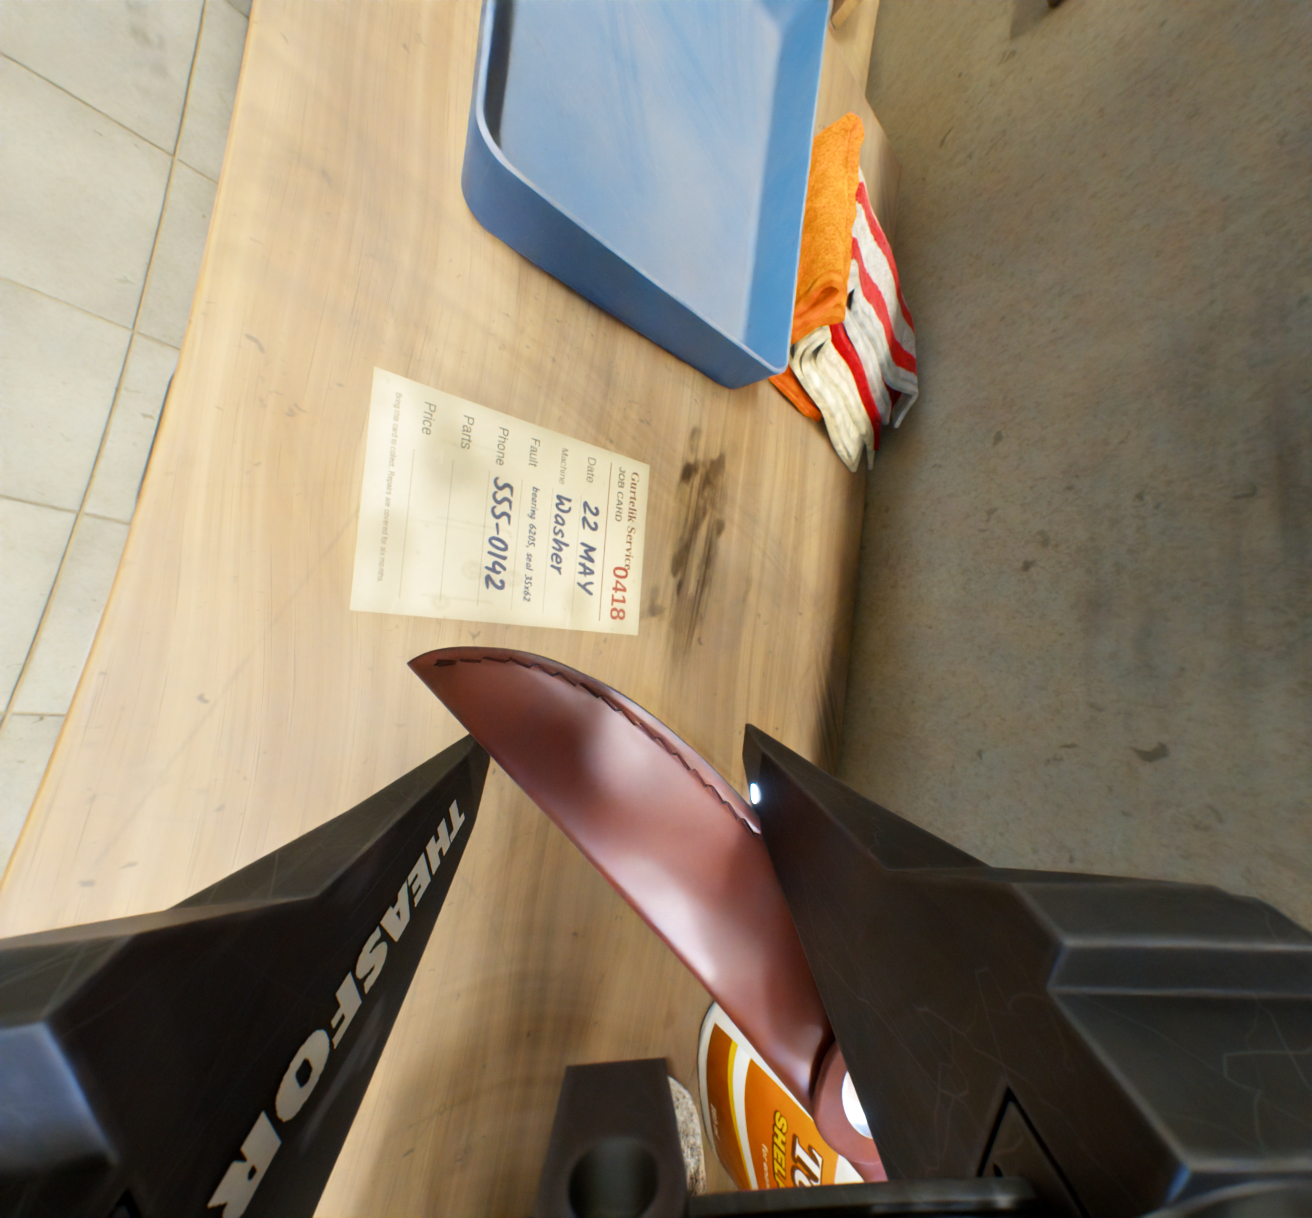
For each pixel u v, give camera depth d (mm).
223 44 892
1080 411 352
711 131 328
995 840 340
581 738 106
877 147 468
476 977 234
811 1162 251
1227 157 328
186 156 856
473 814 108
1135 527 317
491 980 238
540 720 105
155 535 169
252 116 188
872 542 458
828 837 84
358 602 203
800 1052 102
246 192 186
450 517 227
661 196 302
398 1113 215
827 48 416
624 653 287
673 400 312
